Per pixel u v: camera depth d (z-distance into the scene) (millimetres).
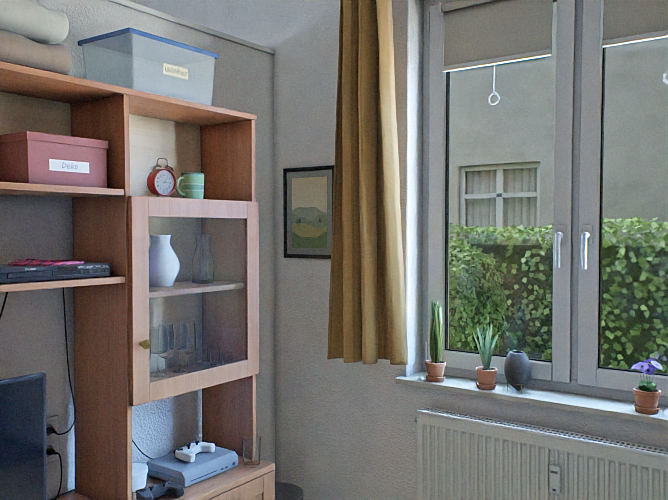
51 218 2291
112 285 2206
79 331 2317
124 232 2163
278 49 3184
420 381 2742
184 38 2754
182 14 3556
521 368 2529
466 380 2764
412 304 2855
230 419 2738
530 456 2434
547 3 2541
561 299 2552
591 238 2477
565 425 2450
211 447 2567
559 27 2532
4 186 1842
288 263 3185
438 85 2825
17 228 2195
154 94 2230
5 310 2169
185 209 2335
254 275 2629
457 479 2606
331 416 3061
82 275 2069
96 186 2124
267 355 3207
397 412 2858
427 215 2895
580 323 2515
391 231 2693
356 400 2979
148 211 2207
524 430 2436
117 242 2185
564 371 2554
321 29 3036
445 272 2861
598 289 2500
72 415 2371
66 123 2301
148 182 2440
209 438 2811
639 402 2281
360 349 2797
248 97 3067
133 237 2160
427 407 2731
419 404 2796
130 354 2175
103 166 2143
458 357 2805
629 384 2423
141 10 2566
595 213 2473
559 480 2355
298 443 3178
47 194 2118
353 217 2761
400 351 2712
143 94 2194
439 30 2816
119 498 2211
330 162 3026
